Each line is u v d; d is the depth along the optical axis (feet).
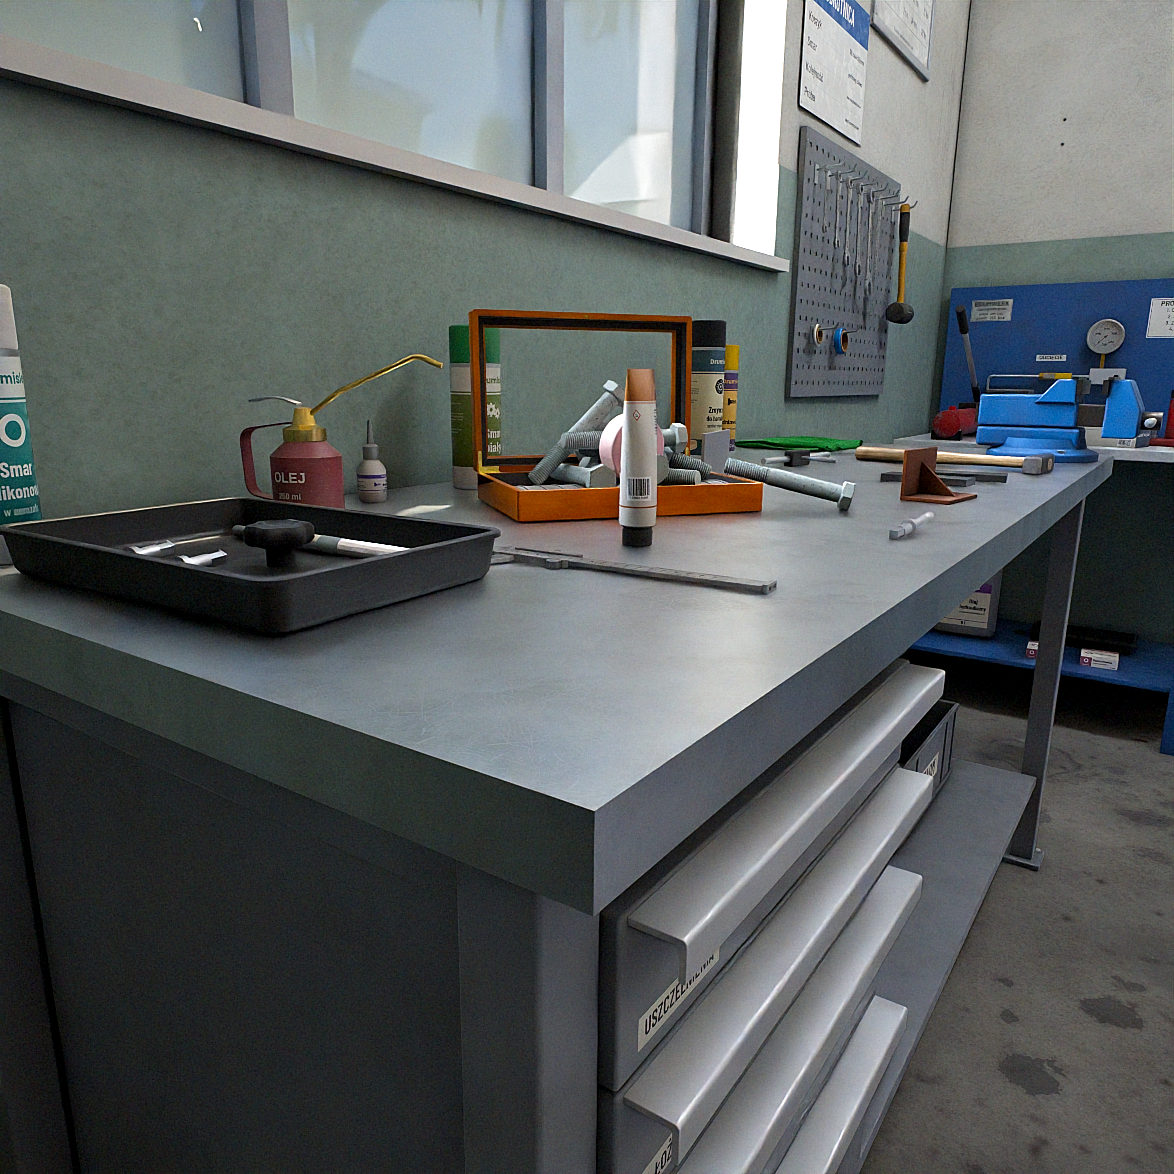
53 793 2.293
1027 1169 3.939
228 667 1.431
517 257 4.205
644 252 5.095
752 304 6.339
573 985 1.229
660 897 1.330
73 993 2.474
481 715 1.237
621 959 1.284
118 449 2.793
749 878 1.392
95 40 3.126
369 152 3.319
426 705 1.273
